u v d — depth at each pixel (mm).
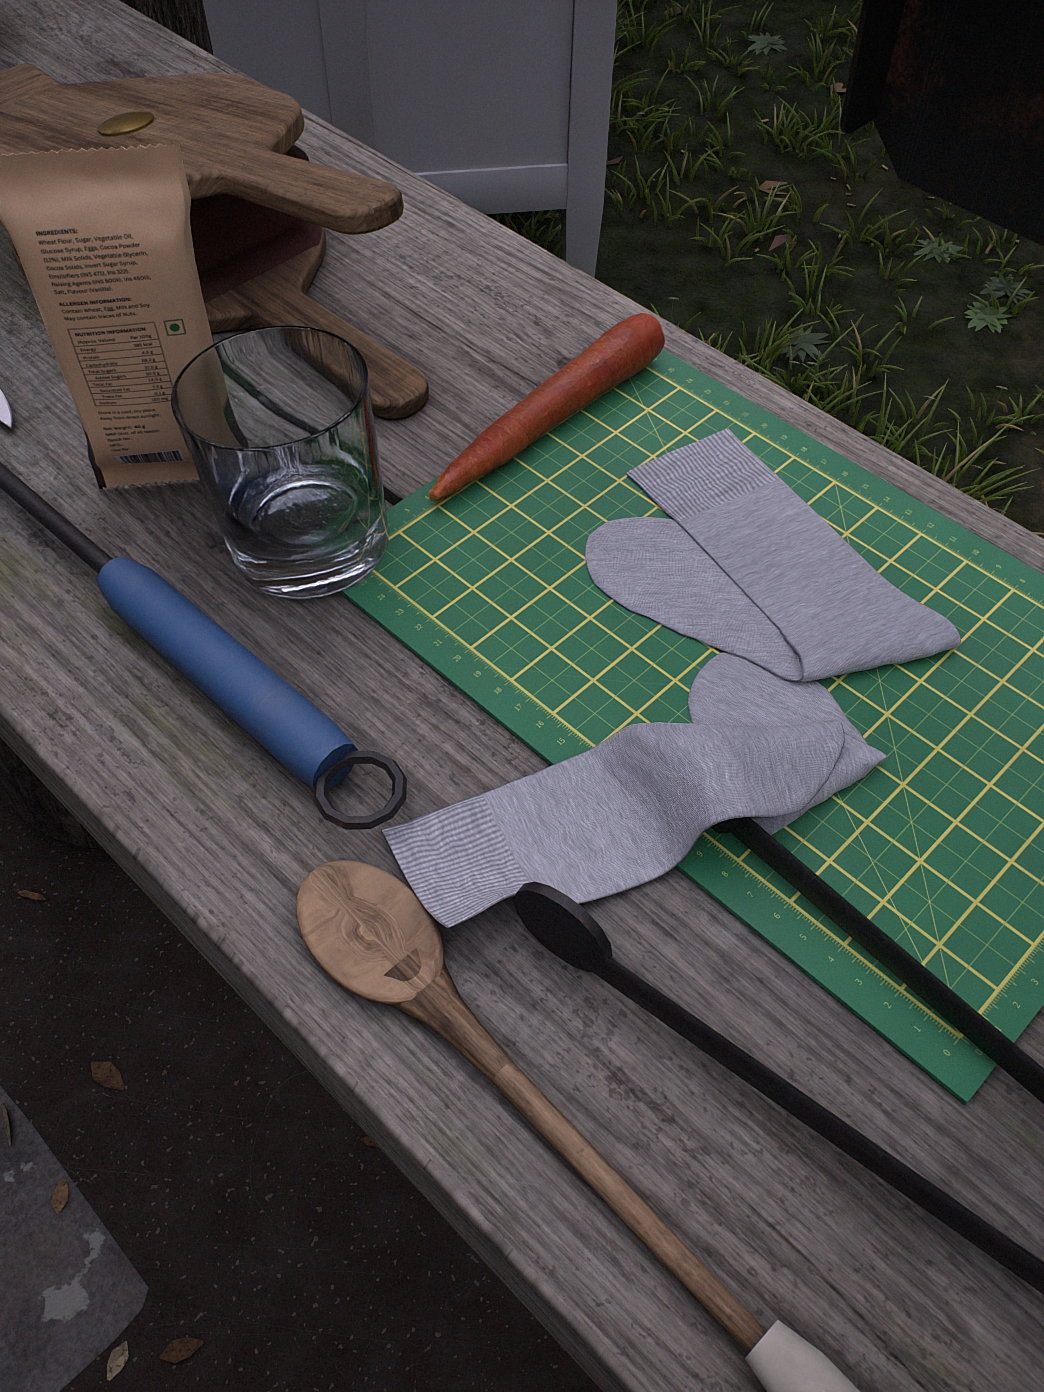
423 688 546
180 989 1134
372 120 1459
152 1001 1126
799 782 490
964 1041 448
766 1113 435
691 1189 420
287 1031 467
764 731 497
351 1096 446
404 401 644
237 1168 1039
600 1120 433
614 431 643
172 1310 974
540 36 1415
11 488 591
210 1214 1017
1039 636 563
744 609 568
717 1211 415
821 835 499
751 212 1828
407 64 1419
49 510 581
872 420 1577
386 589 576
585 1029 453
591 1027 453
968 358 1699
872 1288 402
